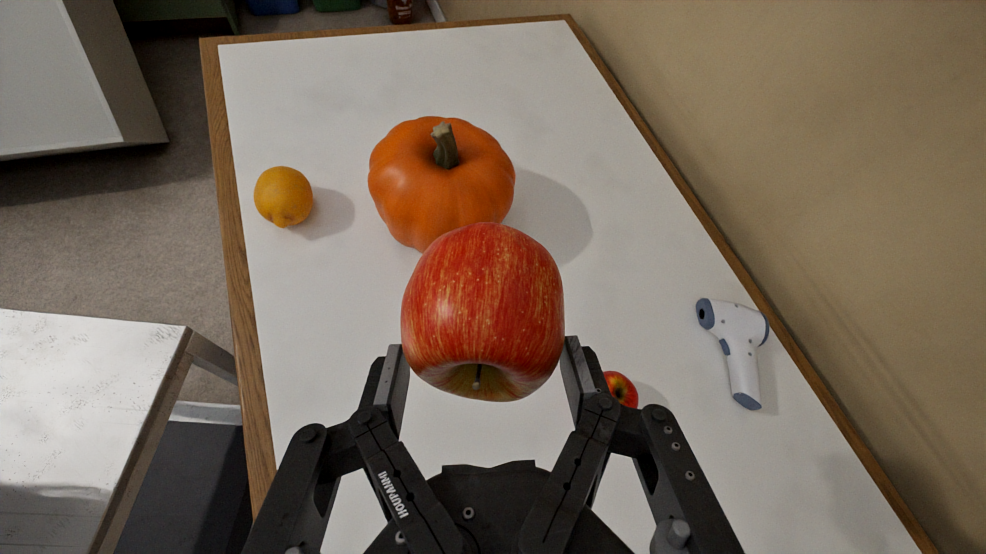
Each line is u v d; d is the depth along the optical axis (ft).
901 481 1.959
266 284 1.816
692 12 2.357
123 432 1.408
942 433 1.756
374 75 2.531
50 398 1.420
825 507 1.762
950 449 1.744
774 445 1.852
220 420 3.272
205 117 5.210
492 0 4.752
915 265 1.693
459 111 2.506
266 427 1.568
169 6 5.271
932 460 1.816
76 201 4.426
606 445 0.432
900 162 1.652
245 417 1.572
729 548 0.357
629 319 2.030
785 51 1.947
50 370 1.458
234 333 1.708
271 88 2.348
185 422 2.942
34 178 4.469
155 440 1.503
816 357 2.196
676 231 2.343
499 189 1.757
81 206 4.409
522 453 1.665
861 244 1.858
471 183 1.695
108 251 4.234
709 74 2.358
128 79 4.313
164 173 4.752
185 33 5.810
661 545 0.382
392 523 0.383
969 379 1.626
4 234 4.144
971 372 1.615
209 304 4.153
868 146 1.738
